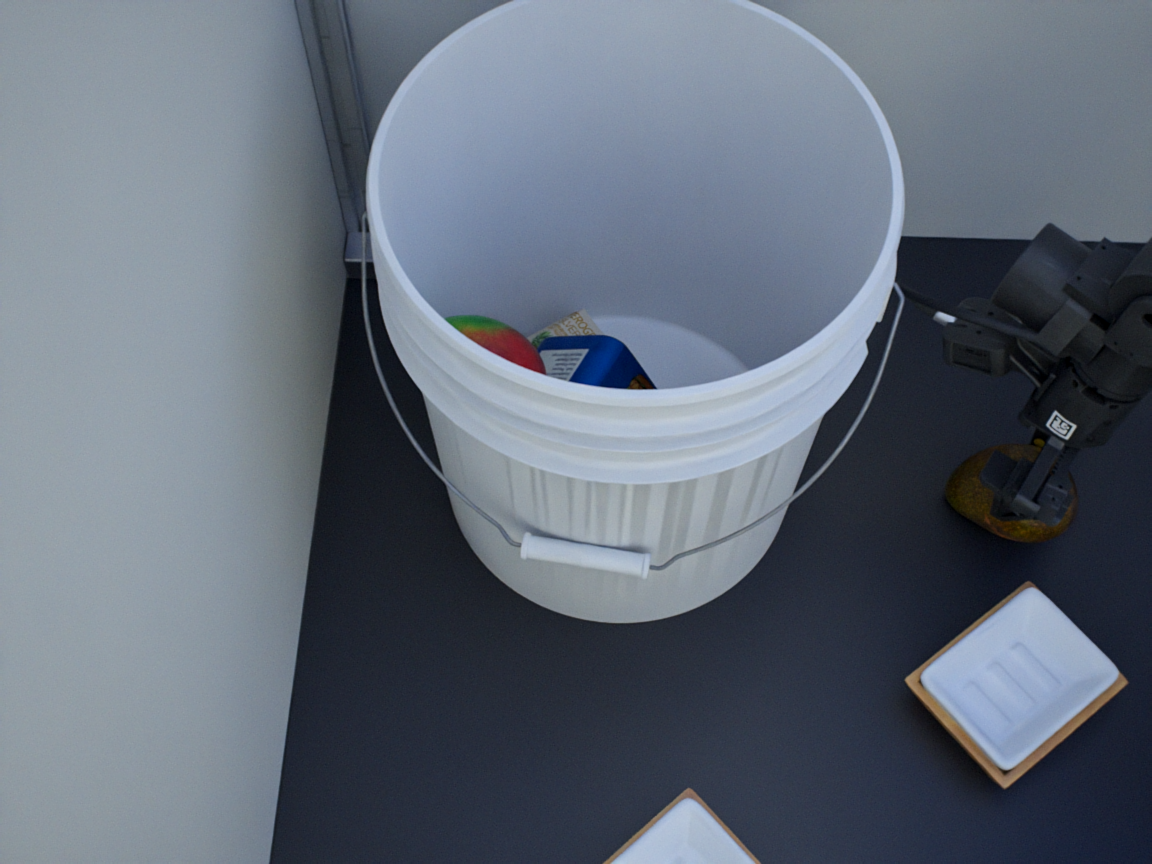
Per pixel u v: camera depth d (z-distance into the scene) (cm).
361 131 110.9
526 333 118.2
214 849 84.6
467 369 80.6
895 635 107.7
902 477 114.0
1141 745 103.8
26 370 54.8
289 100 98.8
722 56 93.6
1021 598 103.8
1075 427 97.1
